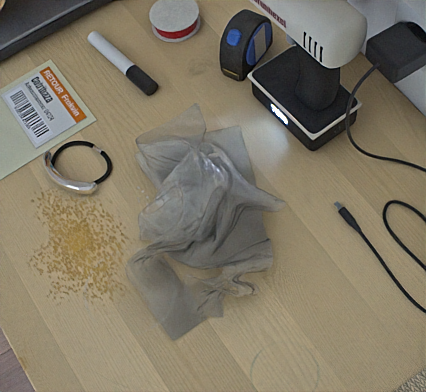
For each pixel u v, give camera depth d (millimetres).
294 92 797
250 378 696
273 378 694
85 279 760
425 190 777
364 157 803
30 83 889
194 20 889
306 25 657
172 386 698
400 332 704
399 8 671
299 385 688
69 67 899
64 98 873
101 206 800
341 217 770
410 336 701
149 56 896
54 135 848
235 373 700
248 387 692
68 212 800
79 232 786
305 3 658
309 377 691
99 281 758
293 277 742
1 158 841
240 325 723
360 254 748
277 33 897
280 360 702
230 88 862
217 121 841
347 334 709
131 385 702
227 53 835
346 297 727
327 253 752
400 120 822
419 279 729
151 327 729
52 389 705
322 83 732
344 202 778
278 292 736
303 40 673
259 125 834
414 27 674
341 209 765
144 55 897
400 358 692
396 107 831
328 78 727
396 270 736
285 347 708
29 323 741
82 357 719
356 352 699
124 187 809
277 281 742
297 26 668
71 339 729
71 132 850
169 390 697
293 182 795
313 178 795
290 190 791
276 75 810
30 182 823
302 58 724
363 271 739
